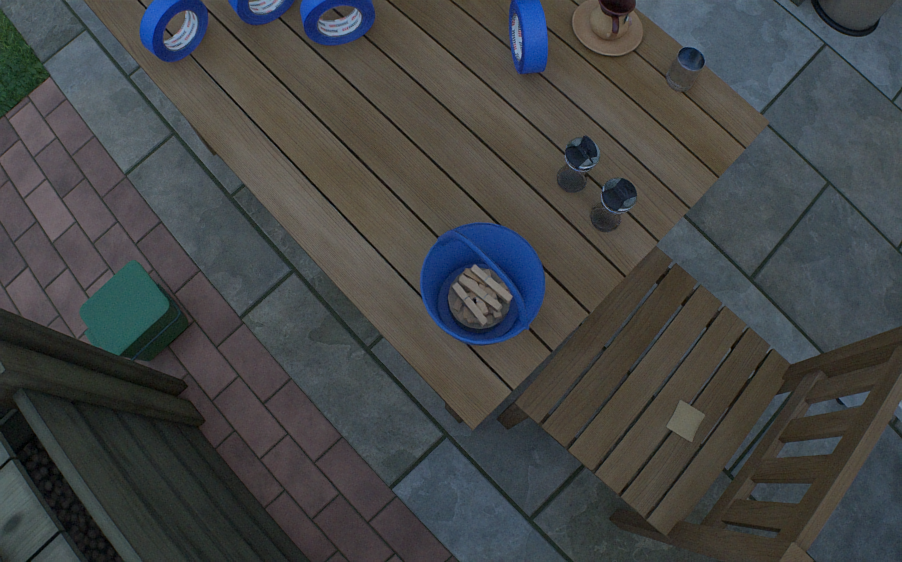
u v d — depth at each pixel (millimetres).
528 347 965
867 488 1590
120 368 1308
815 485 813
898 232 1803
